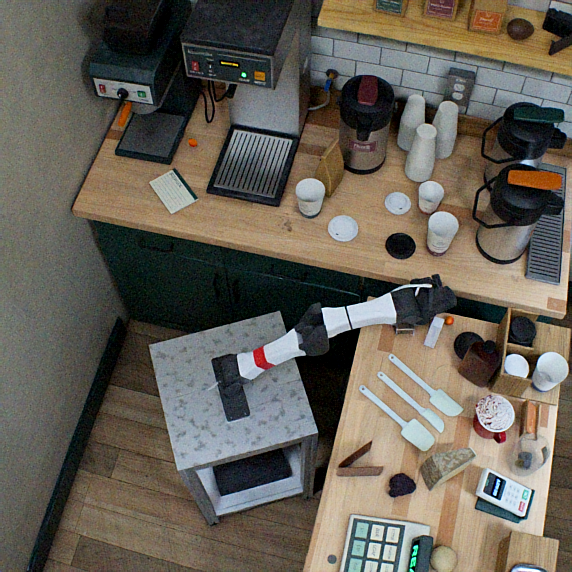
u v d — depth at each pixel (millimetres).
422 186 2284
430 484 1881
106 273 2820
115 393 3028
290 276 2356
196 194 2378
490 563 1813
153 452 2906
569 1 1913
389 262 2248
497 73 2224
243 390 2130
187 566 2688
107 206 2361
